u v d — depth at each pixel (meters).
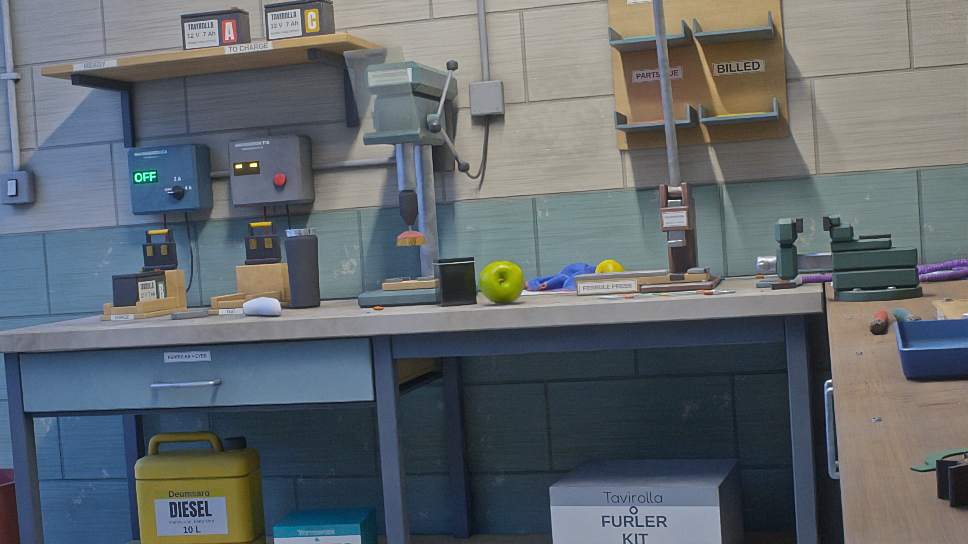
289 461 3.449
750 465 3.165
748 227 3.137
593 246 3.228
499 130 3.269
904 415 1.026
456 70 3.287
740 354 3.157
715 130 3.131
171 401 2.898
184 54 3.134
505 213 3.276
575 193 3.232
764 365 3.145
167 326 2.852
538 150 3.248
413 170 3.009
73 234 3.565
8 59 3.560
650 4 3.152
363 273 3.373
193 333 2.839
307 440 3.434
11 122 3.567
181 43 3.460
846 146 3.073
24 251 3.604
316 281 3.119
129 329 2.875
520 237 3.270
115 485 3.575
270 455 3.461
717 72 3.123
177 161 3.371
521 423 3.295
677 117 3.151
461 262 2.800
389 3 3.319
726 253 3.152
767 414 3.149
